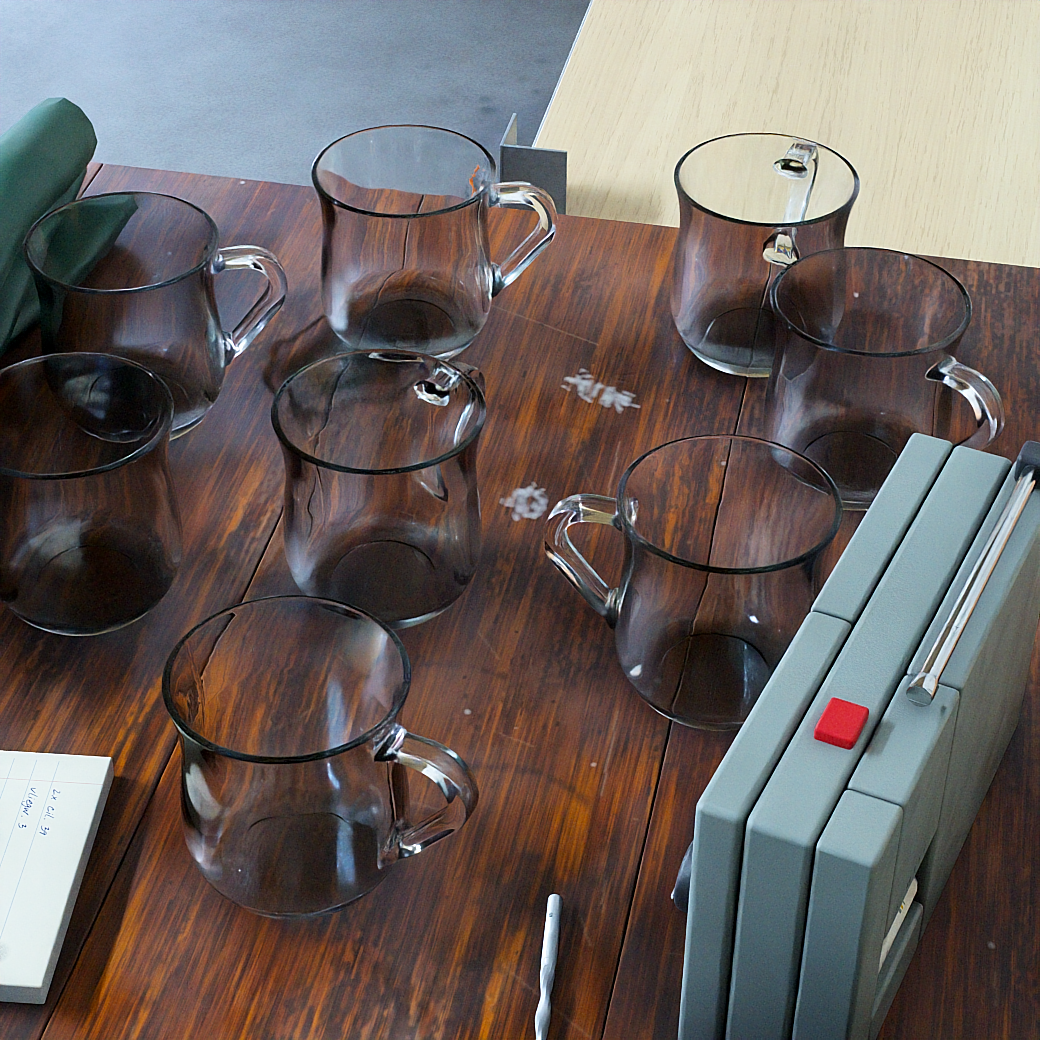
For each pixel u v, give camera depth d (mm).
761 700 689
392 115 3076
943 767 703
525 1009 743
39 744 837
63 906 764
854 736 672
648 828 812
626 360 1033
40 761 818
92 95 3113
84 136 1102
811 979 675
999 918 775
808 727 680
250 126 3049
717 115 1294
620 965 758
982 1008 745
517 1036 735
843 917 654
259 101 3103
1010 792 822
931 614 722
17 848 785
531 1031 736
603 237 1114
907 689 681
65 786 808
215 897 780
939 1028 739
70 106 1102
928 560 741
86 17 3295
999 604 725
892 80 1328
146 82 3143
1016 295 1077
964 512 761
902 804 657
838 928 658
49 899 767
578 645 882
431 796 818
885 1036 736
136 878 786
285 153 2994
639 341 1044
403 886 785
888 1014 743
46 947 750
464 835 803
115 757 832
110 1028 736
